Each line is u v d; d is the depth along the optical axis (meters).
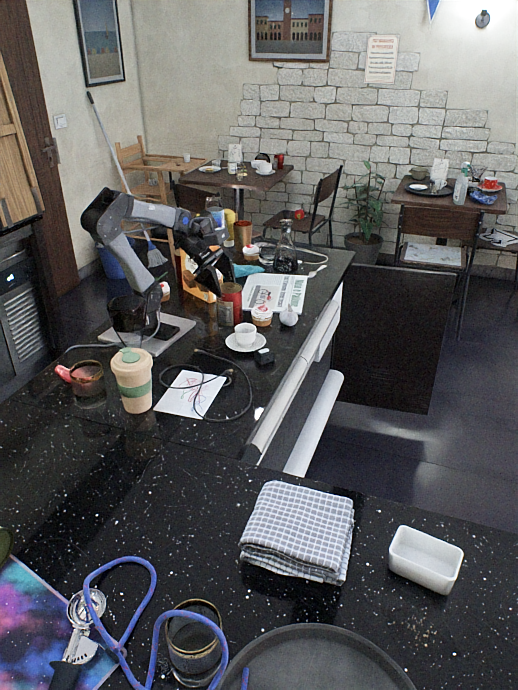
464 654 0.793
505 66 3.511
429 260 3.321
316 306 1.758
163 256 4.595
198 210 3.491
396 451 2.509
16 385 2.923
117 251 1.395
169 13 4.089
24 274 2.736
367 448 2.528
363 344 2.489
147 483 1.088
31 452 1.167
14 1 3.078
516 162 3.758
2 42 3.051
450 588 0.859
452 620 0.838
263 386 1.375
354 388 2.625
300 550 0.874
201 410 1.290
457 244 4.166
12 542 0.936
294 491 0.971
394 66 3.724
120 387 1.243
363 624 0.832
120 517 1.013
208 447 1.179
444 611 0.850
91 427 1.238
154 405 1.308
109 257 4.071
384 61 3.731
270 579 0.900
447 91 3.694
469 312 3.699
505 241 3.540
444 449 2.520
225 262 1.633
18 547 0.956
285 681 0.757
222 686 0.740
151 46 4.260
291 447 1.982
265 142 4.308
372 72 3.790
